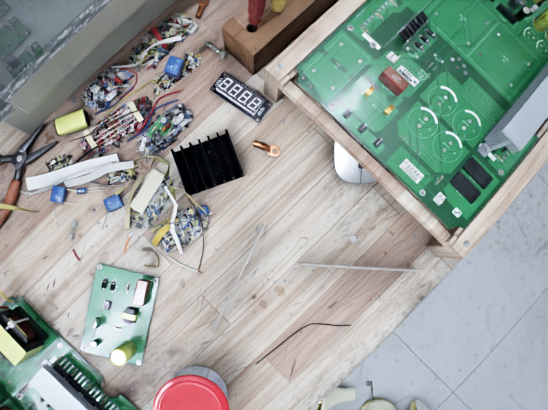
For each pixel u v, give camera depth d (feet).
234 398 1.740
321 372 1.753
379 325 1.771
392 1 1.618
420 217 1.582
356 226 1.801
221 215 1.796
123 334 1.741
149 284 1.732
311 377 1.751
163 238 1.765
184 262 1.779
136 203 1.761
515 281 4.250
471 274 4.249
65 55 1.433
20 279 1.762
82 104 1.823
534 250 4.277
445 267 1.794
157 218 1.788
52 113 1.818
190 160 1.795
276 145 1.822
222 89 1.795
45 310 1.754
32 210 1.785
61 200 1.763
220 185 1.805
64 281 1.765
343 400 4.005
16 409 1.704
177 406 1.533
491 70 1.612
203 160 1.796
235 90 1.796
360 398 4.139
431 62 1.610
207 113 1.828
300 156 1.820
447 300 4.226
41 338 1.693
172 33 1.835
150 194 1.759
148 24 1.855
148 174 1.804
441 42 1.617
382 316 1.774
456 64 1.611
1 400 1.706
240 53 1.738
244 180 1.809
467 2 1.633
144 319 1.747
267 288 1.777
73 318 1.754
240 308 1.769
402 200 1.586
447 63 1.611
